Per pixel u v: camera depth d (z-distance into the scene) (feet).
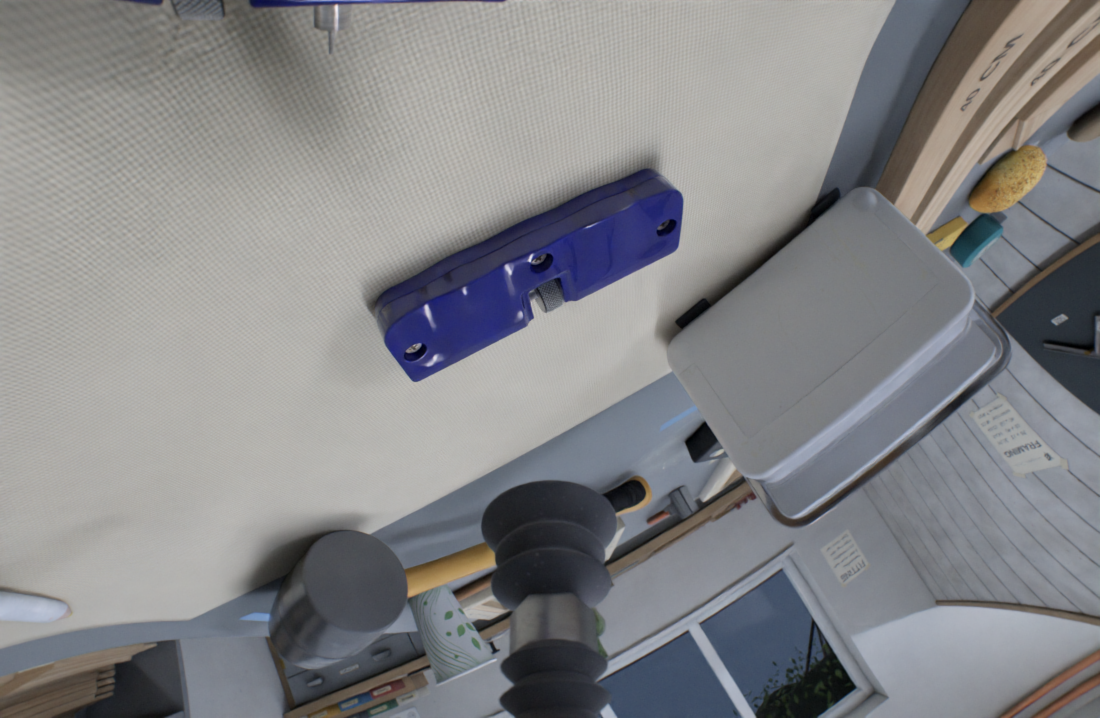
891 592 7.892
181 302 0.395
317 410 0.636
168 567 0.762
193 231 0.355
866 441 0.835
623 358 0.978
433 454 0.913
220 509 0.699
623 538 3.636
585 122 0.482
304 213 0.406
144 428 0.487
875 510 8.637
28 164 0.261
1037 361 4.357
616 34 0.410
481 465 1.069
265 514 0.784
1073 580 5.116
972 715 6.866
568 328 0.790
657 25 0.420
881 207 0.806
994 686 7.003
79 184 0.280
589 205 0.550
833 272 0.831
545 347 0.801
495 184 0.495
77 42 0.233
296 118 0.337
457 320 0.552
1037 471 4.898
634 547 7.154
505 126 0.443
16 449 0.415
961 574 6.794
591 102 0.465
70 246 0.305
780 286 0.879
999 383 4.961
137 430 0.483
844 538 8.488
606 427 1.289
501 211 0.528
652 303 0.859
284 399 0.585
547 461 1.277
